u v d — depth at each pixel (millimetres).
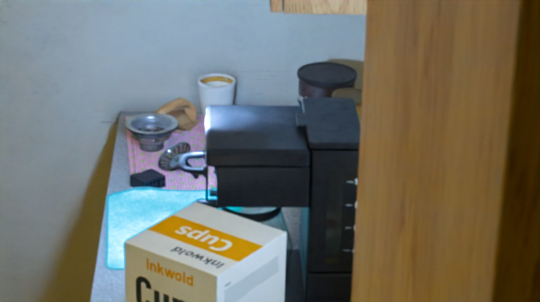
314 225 2346
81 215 3385
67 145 3312
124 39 3214
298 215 2808
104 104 3275
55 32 3200
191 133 3164
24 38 3203
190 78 3258
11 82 3243
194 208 2280
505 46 448
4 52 3214
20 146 3308
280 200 2325
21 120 3282
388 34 746
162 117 3099
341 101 2454
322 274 2385
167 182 2926
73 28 3198
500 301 468
